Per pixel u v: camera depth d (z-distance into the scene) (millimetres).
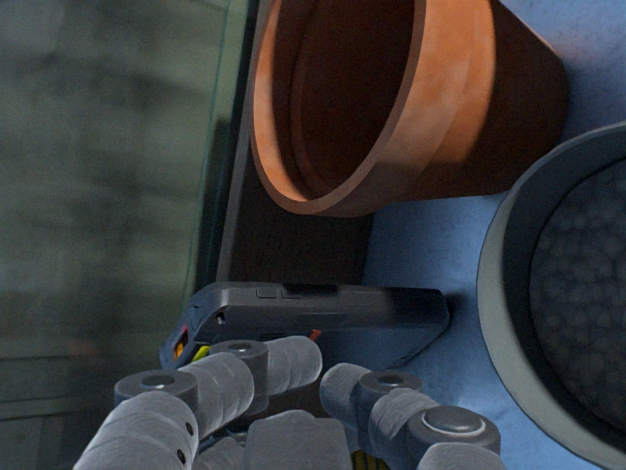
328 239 388
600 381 210
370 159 212
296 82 315
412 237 370
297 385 206
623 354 203
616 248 209
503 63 235
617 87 262
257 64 304
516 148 264
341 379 214
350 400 205
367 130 328
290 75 314
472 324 321
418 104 201
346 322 284
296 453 71
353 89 325
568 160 206
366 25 307
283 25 301
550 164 206
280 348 202
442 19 198
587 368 214
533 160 281
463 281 330
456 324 331
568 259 224
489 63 227
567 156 203
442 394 336
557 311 226
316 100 317
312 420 81
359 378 206
